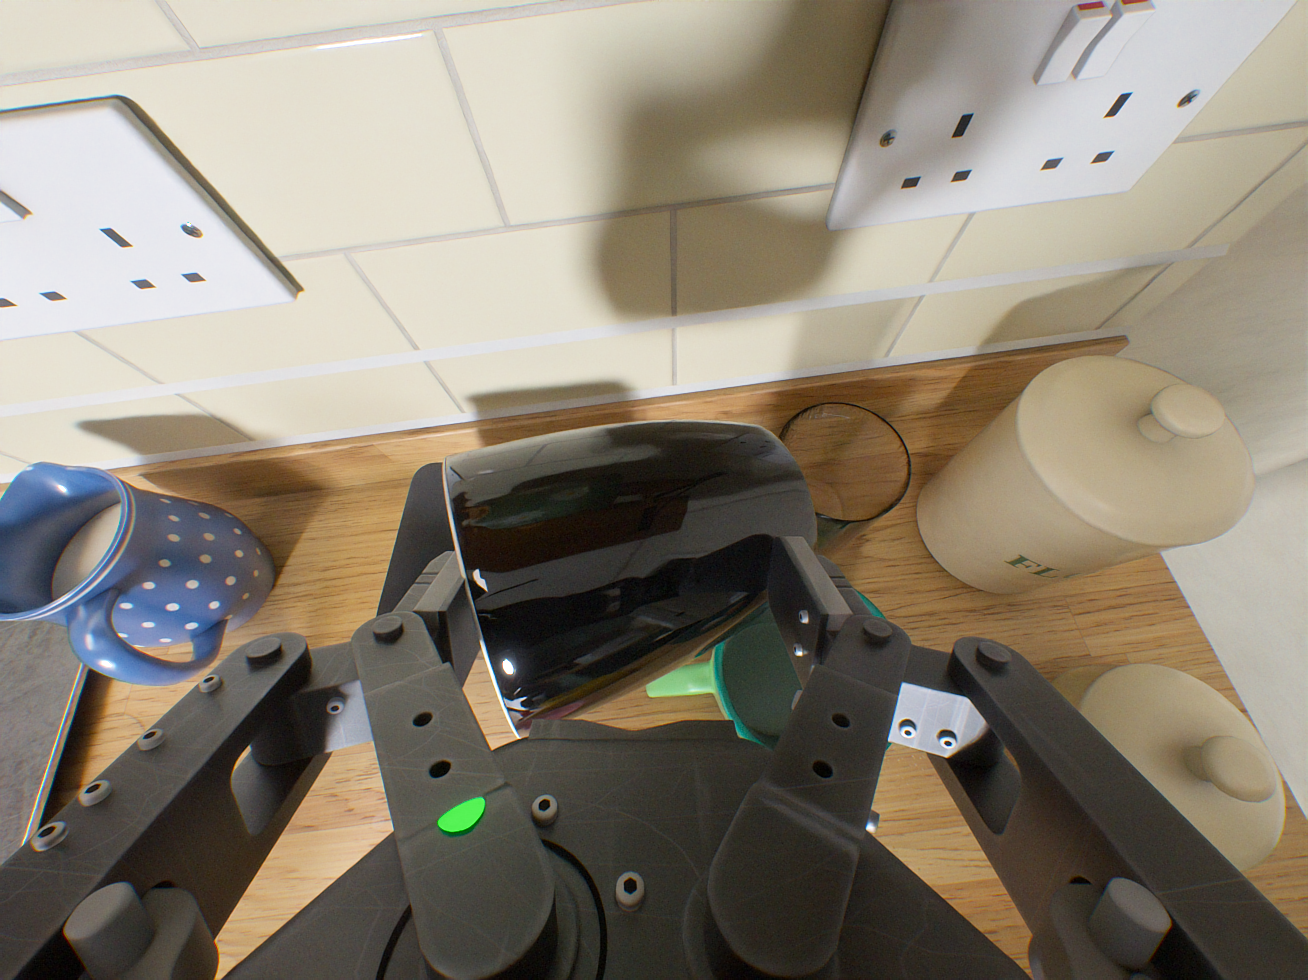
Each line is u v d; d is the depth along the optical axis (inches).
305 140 7.20
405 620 3.74
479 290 10.05
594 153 7.86
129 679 10.53
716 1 6.32
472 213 8.53
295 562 15.14
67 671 13.48
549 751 2.76
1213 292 13.54
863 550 14.35
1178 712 9.68
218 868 2.70
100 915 1.98
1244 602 32.51
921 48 6.74
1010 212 9.86
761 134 7.90
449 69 6.64
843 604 4.11
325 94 6.73
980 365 14.00
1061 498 9.42
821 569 4.62
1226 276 13.00
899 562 14.16
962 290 11.75
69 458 13.60
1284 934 2.00
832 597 4.20
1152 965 2.14
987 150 8.20
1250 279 13.23
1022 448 9.93
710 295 10.93
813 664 4.17
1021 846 2.87
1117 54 6.95
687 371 13.35
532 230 8.96
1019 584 12.53
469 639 4.49
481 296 10.20
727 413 14.74
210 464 13.95
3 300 8.54
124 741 13.36
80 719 13.65
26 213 7.30
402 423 13.90
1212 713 9.69
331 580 14.85
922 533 14.22
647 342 12.10
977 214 9.81
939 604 13.64
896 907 2.10
